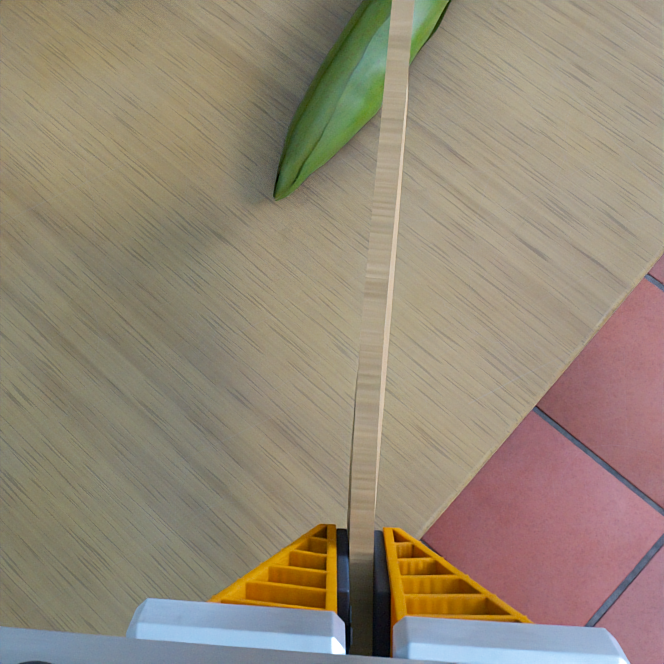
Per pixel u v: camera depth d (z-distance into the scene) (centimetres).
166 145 60.0
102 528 55.6
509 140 55.4
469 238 54.7
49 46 63.3
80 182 60.7
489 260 54.2
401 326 54.5
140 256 58.8
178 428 55.9
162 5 62.2
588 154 54.3
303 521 53.3
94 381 57.6
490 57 56.8
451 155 56.0
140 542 54.9
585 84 55.2
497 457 134.2
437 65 57.4
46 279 59.7
